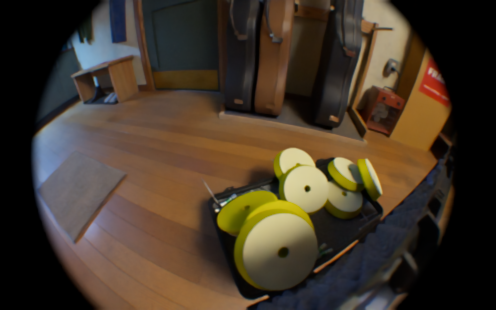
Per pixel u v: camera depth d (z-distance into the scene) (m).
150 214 0.537
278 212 0.258
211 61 1.245
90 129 1.010
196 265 0.420
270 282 0.205
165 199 0.593
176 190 0.629
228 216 0.356
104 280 0.321
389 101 0.851
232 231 0.305
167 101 1.319
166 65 1.365
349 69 0.667
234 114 1.030
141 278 0.361
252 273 0.207
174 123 1.023
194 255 0.444
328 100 0.782
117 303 0.279
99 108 1.343
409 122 0.849
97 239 0.421
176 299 0.333
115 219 0.498
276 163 0.494
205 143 0.863
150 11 0.979
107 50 1.302
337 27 0.569
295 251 0.230
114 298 0.288
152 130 0.963
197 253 0.449
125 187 0.619
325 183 0.418
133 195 0.592
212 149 0.827
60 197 0.506
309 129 0.935
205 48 1.186
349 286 0.098
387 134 1.023
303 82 1.161
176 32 1.119
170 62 1.336
